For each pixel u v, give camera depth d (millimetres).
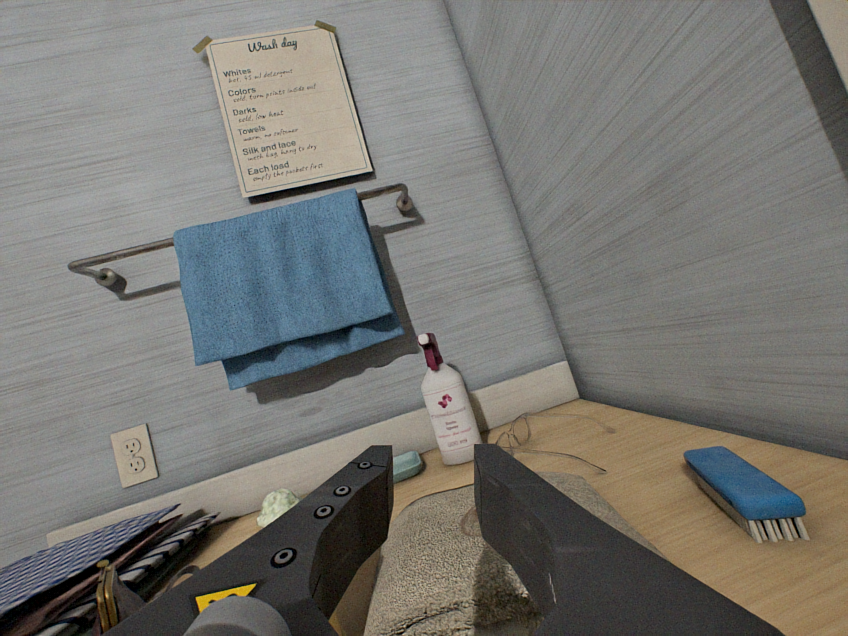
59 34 707
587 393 695
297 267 594
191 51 731
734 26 281
